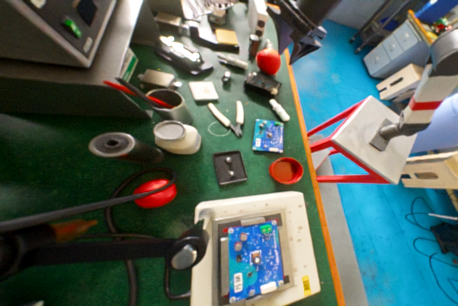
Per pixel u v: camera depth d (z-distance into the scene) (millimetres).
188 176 297
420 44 1607
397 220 1354
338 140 491
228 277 202
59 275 204
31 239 91
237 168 328
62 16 163
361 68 2158
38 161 238
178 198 278
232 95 400
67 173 244
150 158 250
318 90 1678
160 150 292
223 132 353
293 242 257
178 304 229
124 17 254
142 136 297
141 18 328
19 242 87
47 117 262
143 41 374
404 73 1757
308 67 1776
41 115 260
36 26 143
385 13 2376
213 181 307
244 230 227
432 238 1404
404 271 1189
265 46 506
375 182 564
